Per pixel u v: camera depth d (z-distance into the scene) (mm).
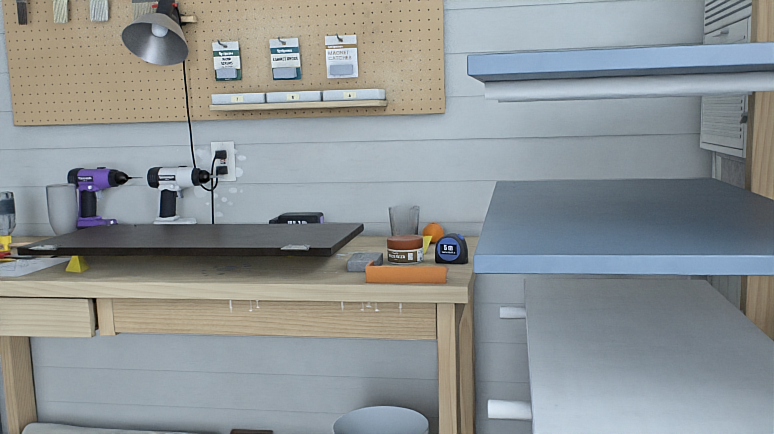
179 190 2092
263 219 2180
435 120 2053
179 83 2139
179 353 2292
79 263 1745
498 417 895
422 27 1998
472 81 2020
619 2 1928
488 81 844
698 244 740
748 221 873
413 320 1558
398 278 1535
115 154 2233
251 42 2085
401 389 2186
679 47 669
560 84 825
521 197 1173
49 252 1687
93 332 1683
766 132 1196
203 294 1592
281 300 1564
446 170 2067
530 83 831
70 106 2207
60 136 2253
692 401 832
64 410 2394
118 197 2251
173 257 1886
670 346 1023
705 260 689
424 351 2157
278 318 1610
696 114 1935
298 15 2051
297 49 2025
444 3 2002
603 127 1978
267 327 1617
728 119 1486
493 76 738
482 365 2132
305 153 2131
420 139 2066
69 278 1676
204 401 2301
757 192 1212
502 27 1986
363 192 2119
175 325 1655
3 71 2253
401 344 2166
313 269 1695
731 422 775
